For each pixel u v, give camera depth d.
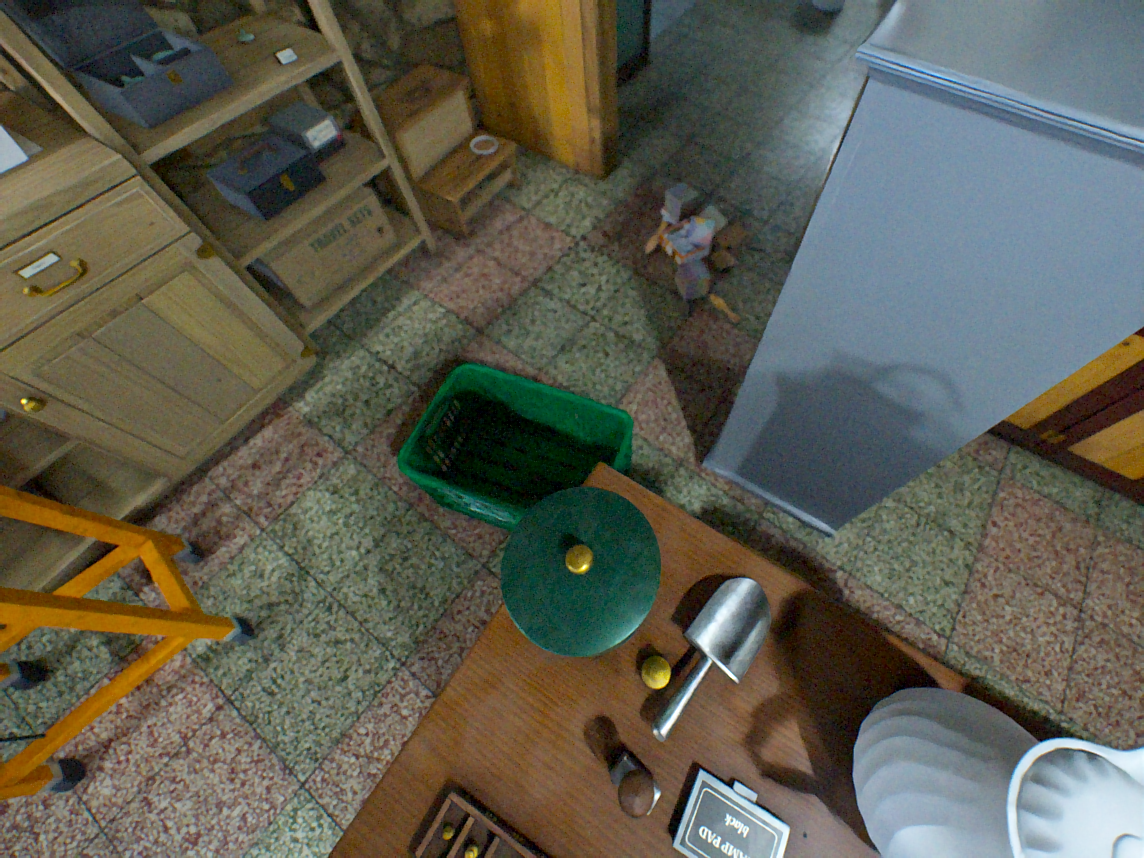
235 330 1.401
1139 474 1.454
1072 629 1.414
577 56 1.916
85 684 1.258
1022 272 0.600
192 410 1.399
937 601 1.439
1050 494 1.623
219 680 1.273
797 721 0.533
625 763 0.474
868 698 0.547
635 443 1.660
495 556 1.456
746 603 0.590
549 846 0.474
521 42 2.005
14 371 1.036
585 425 1.521
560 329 1.892
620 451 1.319
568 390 1.755
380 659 1.311
